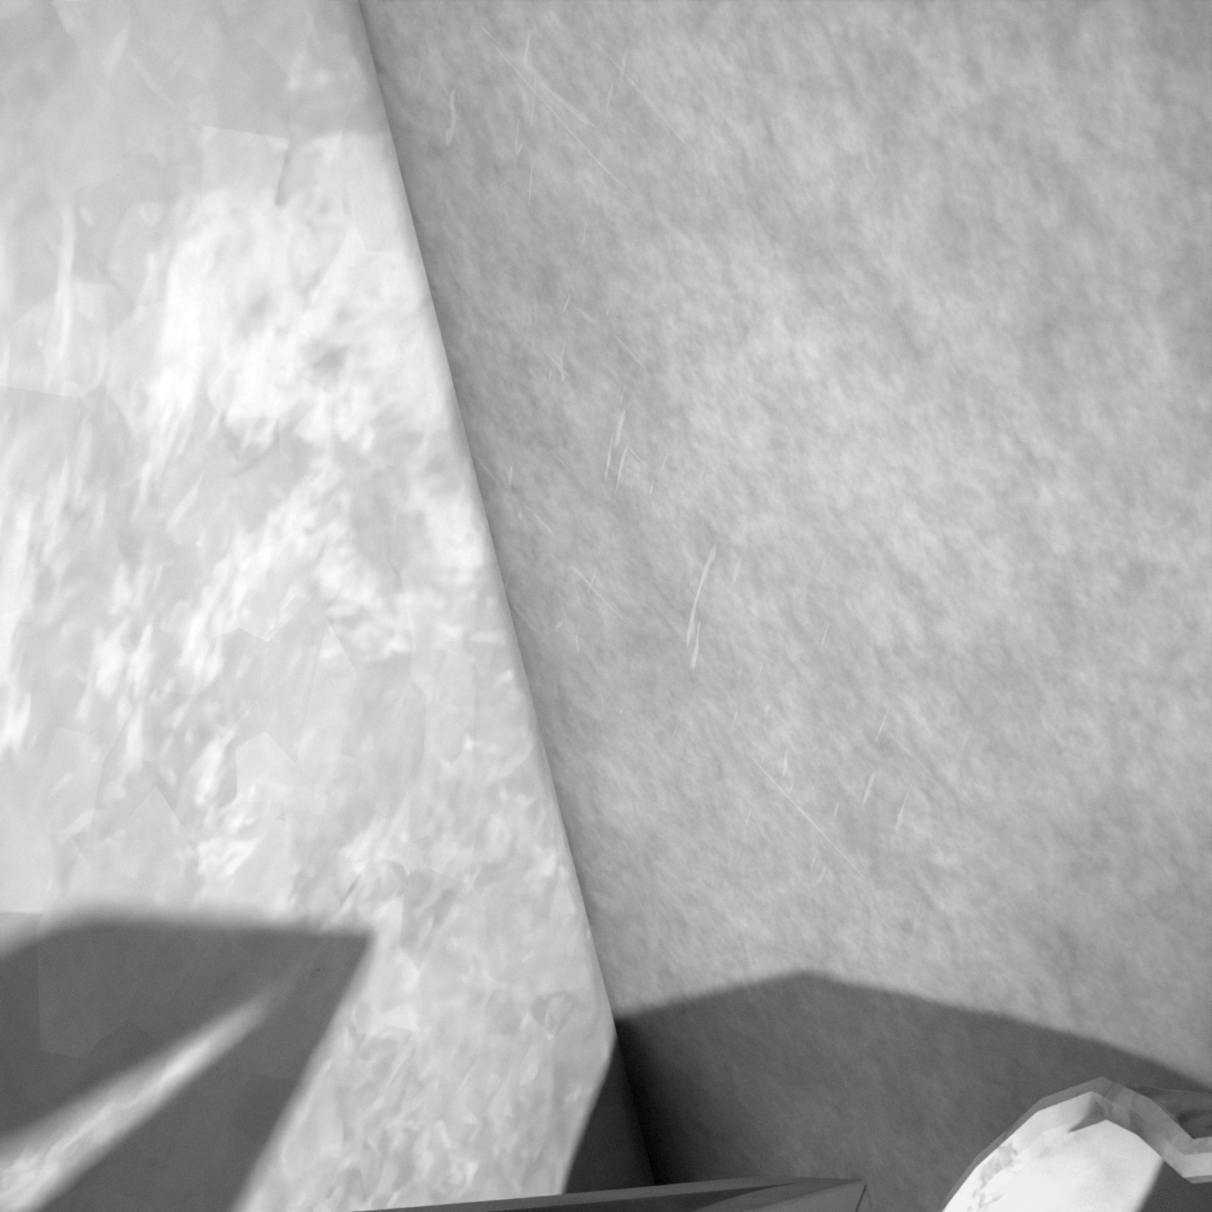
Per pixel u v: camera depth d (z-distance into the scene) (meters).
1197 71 0.235
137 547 0.291
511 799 0.351
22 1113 0.294
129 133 0.279
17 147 0.268
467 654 0.338
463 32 0.297
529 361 0.320
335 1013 0.332
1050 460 0.272
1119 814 0.293
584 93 0.289
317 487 0.311
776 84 0.270
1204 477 0.260
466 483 0.332
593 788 0.358
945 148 0.260
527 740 0.351
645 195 0.291
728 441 0.304
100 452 0.284
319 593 0.315
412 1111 0.348
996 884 0.313
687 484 0.312
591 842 0.365
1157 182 0.245
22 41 0.265
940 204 0.264
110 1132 0.306
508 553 0.343
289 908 0.322
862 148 0.267
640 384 0.309
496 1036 0.358
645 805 0.352
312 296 0.304
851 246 0.275
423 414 0.323
